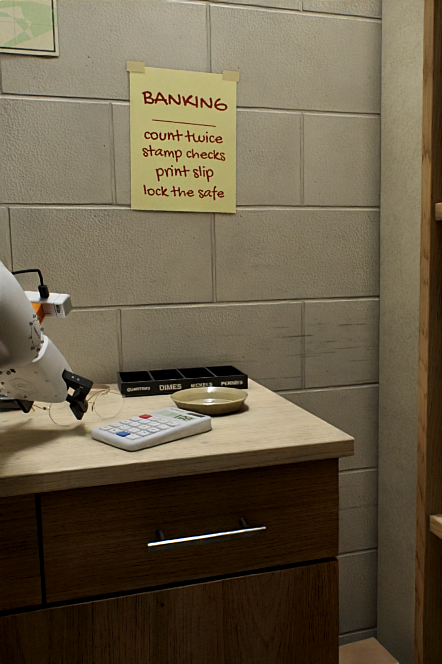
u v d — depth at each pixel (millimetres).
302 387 1353
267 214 1289
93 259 1199
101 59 1165
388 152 1315
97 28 1157
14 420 945
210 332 1281
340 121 1313
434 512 705
